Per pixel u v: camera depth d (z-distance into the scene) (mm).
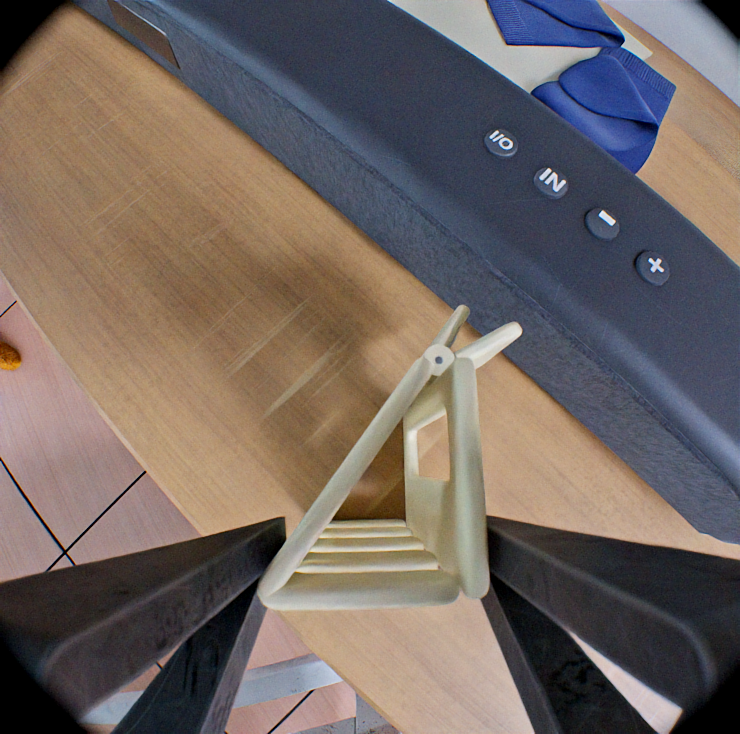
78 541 613
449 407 92
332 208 207
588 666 65
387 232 176
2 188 200
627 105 220
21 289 186
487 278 147
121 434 172
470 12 249
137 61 227
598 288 138
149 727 55
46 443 649
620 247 143
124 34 214
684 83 254
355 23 164
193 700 60
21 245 192
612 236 142
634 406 138
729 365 134
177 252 196
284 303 192
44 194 200
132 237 196
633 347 134
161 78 224
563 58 244
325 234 203
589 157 153
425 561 96
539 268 139
